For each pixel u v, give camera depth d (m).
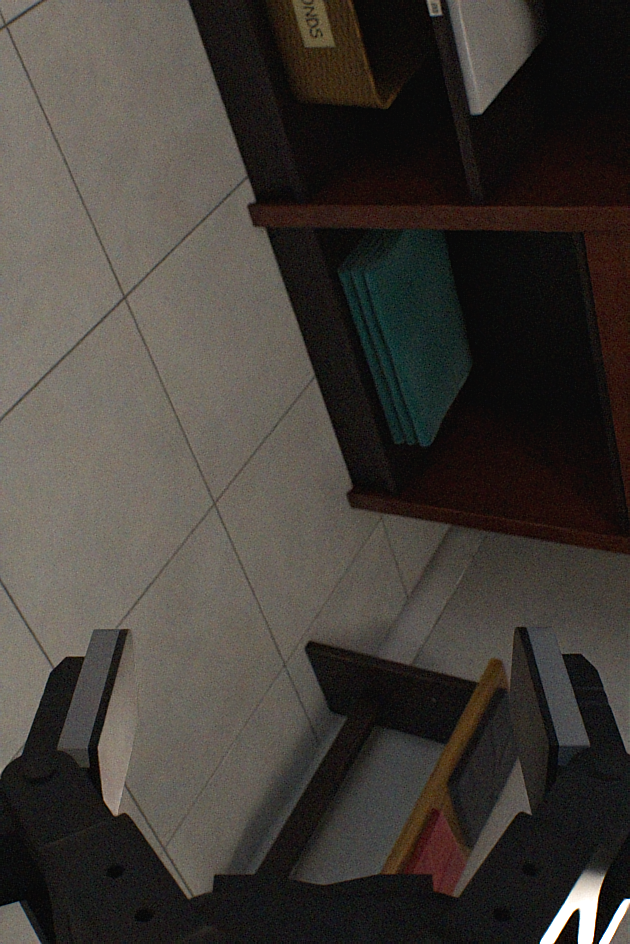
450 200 1.917
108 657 0.214
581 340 2.368
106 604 1.927
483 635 2.672
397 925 0.158
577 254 1.845
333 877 2.306
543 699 0.201
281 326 2.247
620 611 2.612
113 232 1.838
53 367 1.768
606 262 1.821
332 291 2.166
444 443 2.561
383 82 1.973
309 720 2.509
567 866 0.159
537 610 2.683
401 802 2.393
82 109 1.752
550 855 0.161
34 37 1.660
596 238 1.802
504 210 1.838
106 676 0.209
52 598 1.822
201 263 2.026
